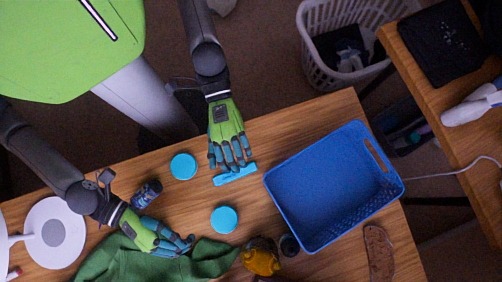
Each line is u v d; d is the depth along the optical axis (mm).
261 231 716
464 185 785
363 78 1567
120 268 650
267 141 757
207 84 592
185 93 1529
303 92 1579
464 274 959
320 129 762
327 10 1671
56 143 1536
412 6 1260
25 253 706
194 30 585
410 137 1308
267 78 1595
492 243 750
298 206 719
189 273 643
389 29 838
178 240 557
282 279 657
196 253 682
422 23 796
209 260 673
